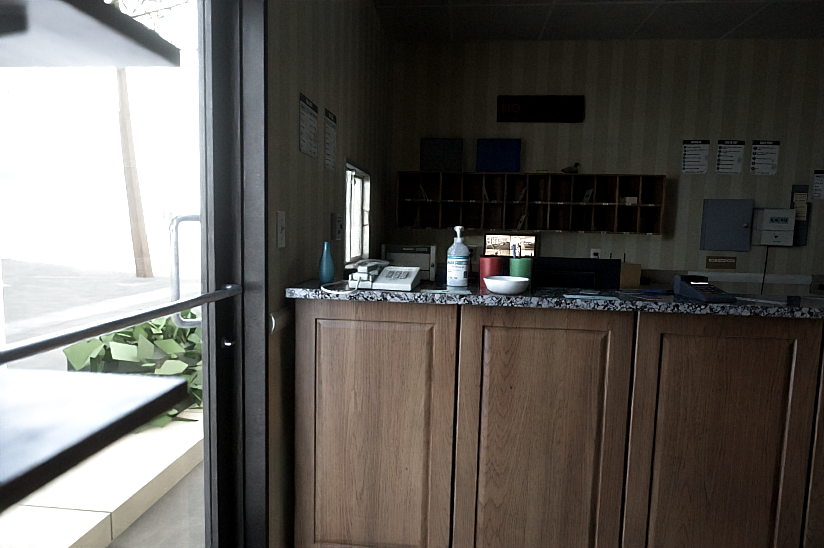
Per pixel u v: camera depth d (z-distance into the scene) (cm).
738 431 158.6
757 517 160.6
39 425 35.7
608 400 161.5
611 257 375.8
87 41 37.7
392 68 377.8
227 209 150.4
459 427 167.0
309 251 196.8
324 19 206.3
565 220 367.2
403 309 165.0
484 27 344.6
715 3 299.9
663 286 354.3
